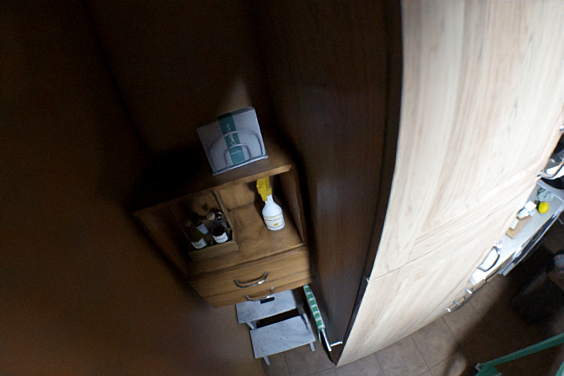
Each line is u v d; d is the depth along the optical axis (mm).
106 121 468
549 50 124
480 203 269
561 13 96
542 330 751
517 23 104
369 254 278
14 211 180
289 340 1174
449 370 884
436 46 114
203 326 691
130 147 579
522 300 894
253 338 1221
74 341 208
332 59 213
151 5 436
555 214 674
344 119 239
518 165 248
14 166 190
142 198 521
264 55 573
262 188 592
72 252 277
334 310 645
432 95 138
